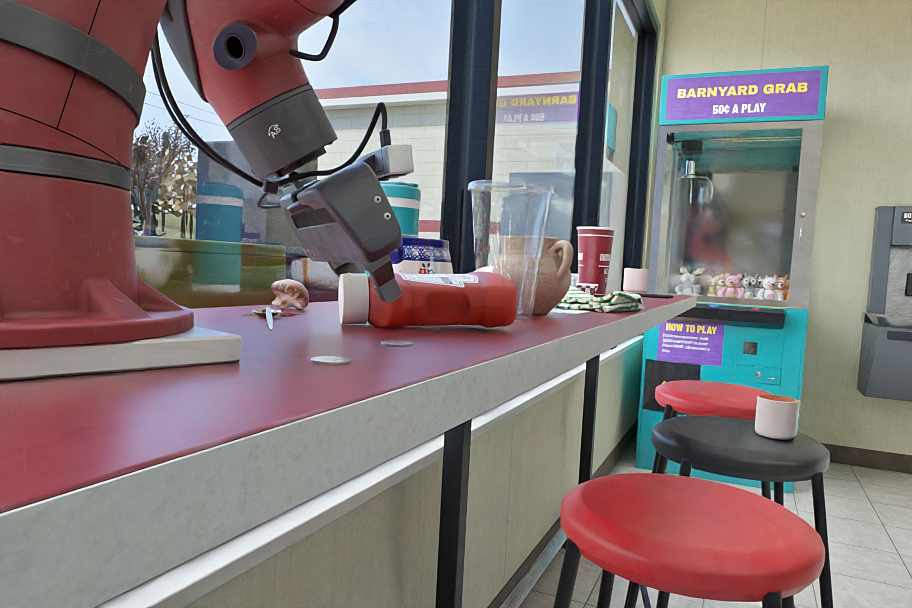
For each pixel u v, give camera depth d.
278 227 1.323
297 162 0.582
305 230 0.649
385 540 1.191
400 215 0.916
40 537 0.165
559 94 9.992
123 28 0.354
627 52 3.360
